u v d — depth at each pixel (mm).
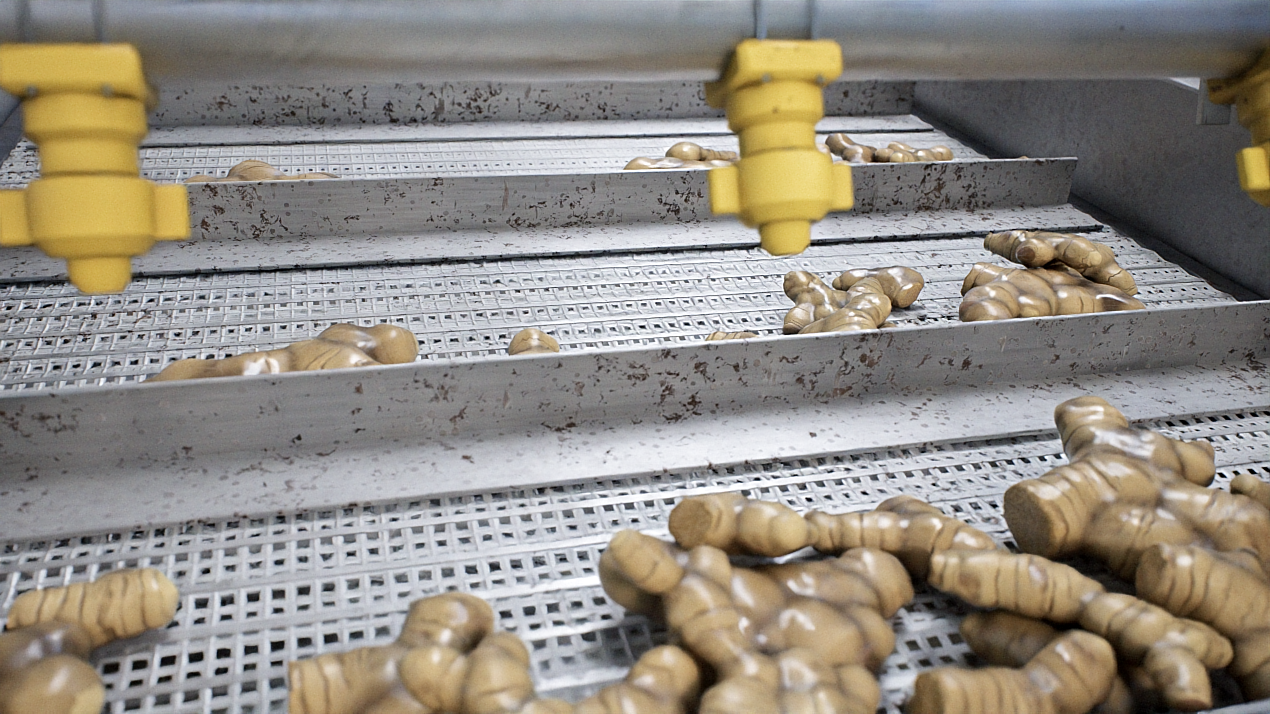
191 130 876
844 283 667
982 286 628
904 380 557
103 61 279
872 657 363
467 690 309
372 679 336
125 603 366
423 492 456
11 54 273
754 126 336
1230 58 383
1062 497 431
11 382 521
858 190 792
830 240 751
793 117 333
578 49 317
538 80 326
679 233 740
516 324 610
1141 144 811
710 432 513
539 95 954
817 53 330
